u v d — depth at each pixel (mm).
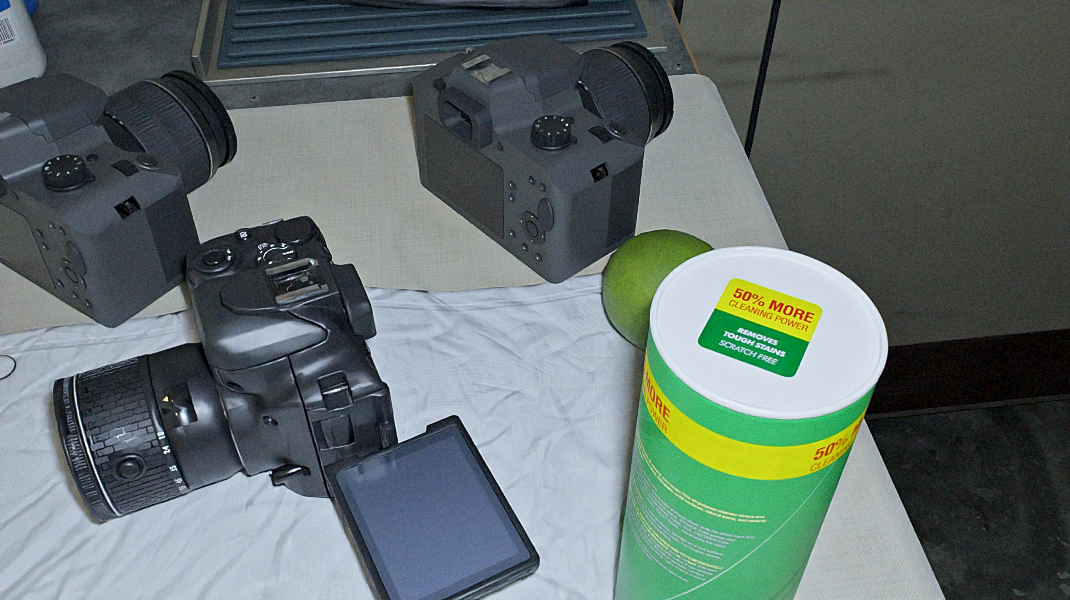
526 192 522
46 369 510
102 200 491
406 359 511
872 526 442
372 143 641
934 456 1530
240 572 429
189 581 426
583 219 525
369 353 418
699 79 689
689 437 280
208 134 574
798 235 1282
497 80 511
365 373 410
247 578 427
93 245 489
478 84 514
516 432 479
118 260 505
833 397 266
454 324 529
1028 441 1548
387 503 408
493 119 515
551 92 526
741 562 311
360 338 425
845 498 453
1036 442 1547
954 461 1523
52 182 484
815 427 265
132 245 509
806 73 1103
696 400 269
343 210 596
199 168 577
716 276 299
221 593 422
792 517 297
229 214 594
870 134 1176
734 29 1051
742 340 280
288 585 424
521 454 470
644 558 339
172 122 558
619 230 556
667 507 309
